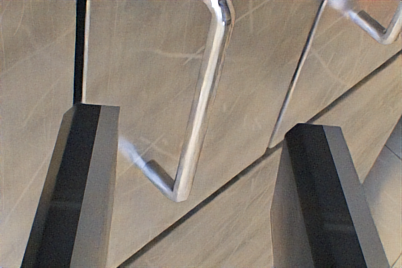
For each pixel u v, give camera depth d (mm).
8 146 444
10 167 461
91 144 132
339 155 137
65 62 427
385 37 682
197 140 521
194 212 762
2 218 497
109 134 135
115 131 136
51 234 110
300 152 138
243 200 844
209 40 449
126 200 617
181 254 819
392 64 889
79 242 109
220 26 437
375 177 1420
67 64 429
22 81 411
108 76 469
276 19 582
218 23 435
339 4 650
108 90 480
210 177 719
